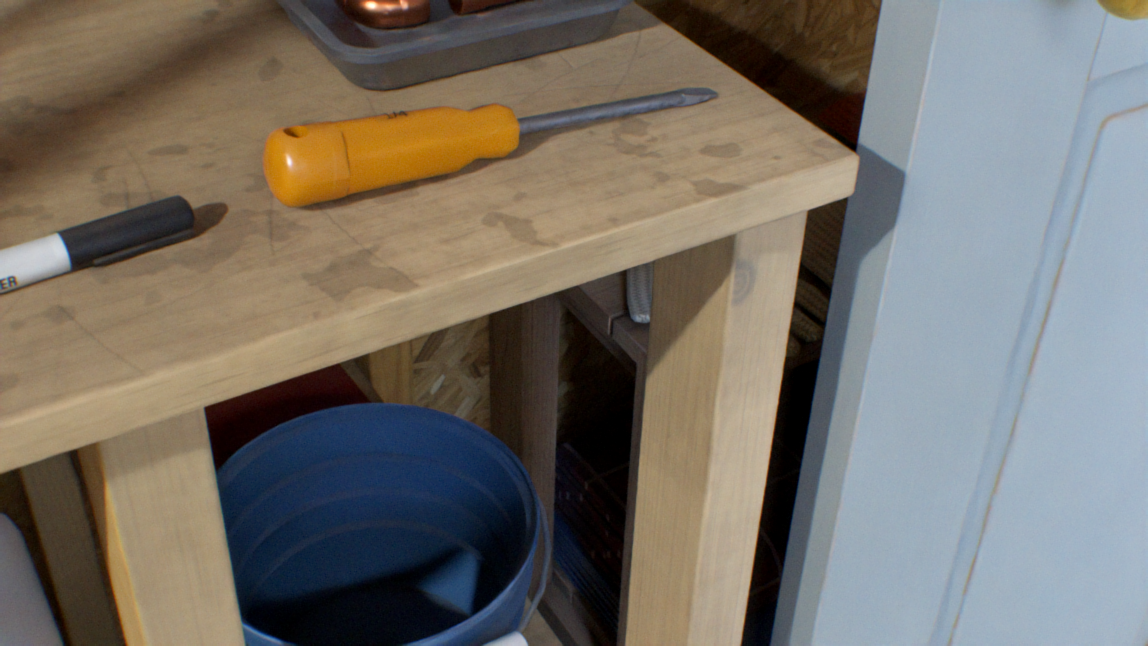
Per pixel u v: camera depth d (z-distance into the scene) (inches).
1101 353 31.86
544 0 25.67
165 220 18.92
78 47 23.97
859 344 26.92
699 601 27.76
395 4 24.04
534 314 46.50
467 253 19.17
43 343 17.32
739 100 23.02
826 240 43.23
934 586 33.56
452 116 20.34
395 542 35.39
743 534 27.27
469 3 24.72
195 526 19.60
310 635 34.67
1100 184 27.94
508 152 20.98
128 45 24.08
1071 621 39.66
